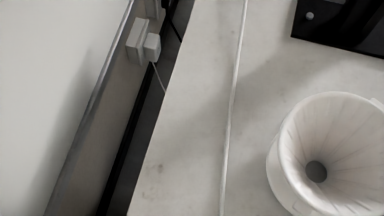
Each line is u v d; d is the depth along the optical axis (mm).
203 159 355
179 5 1327
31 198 393
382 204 275
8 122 313
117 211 1063
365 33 388
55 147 420
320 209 269
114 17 504
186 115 371
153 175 348
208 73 388
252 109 375
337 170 335
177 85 382
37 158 383
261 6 421
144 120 1165
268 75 389
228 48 400
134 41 875
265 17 416
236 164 354
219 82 385
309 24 407
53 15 342
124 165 1112
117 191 1083
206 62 393
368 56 401
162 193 342
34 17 312
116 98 914
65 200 742
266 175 351
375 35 404
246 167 353
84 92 465
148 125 1160
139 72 1078
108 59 512
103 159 936
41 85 353
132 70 996
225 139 359
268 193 345
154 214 335
